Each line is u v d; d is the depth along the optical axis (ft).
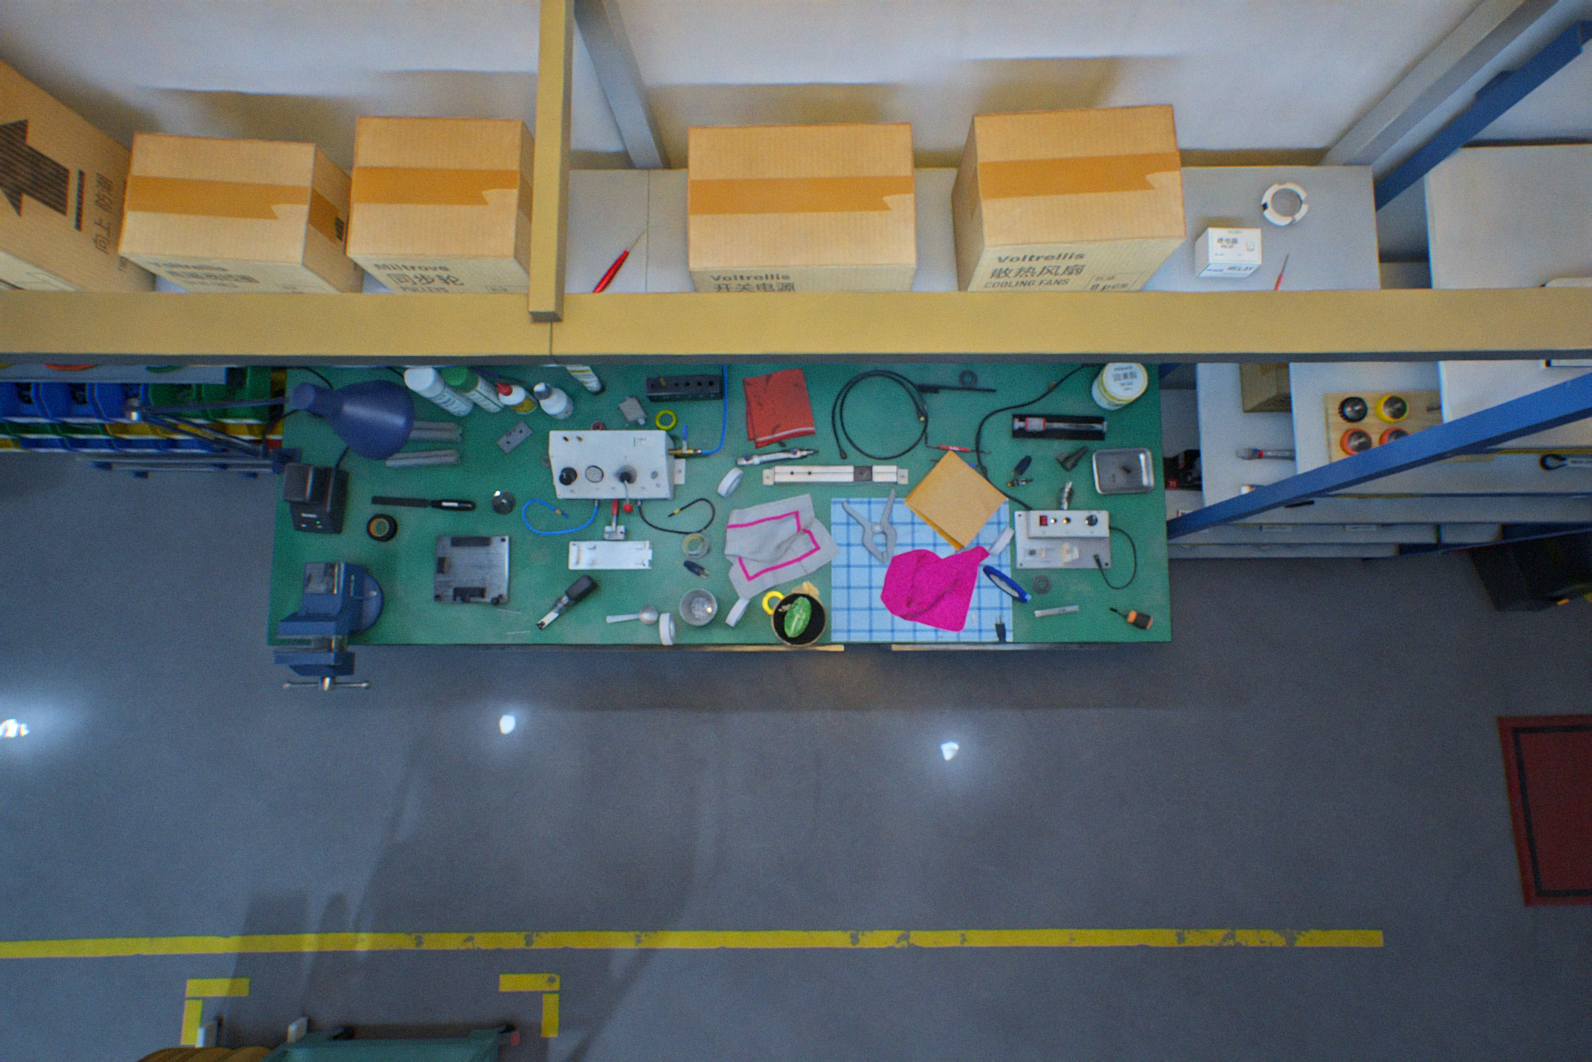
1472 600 8.672
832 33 3.076
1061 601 5.967
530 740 8.475
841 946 8.247
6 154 2.944
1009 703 8.534
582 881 8.314
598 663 8.569
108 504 8.748
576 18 2.753
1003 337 2.329
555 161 2.300
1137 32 3.084
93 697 8.514
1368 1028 8.176
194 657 8.564
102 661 8.557
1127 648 8.603
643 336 2.327
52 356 2.341
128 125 3.647
